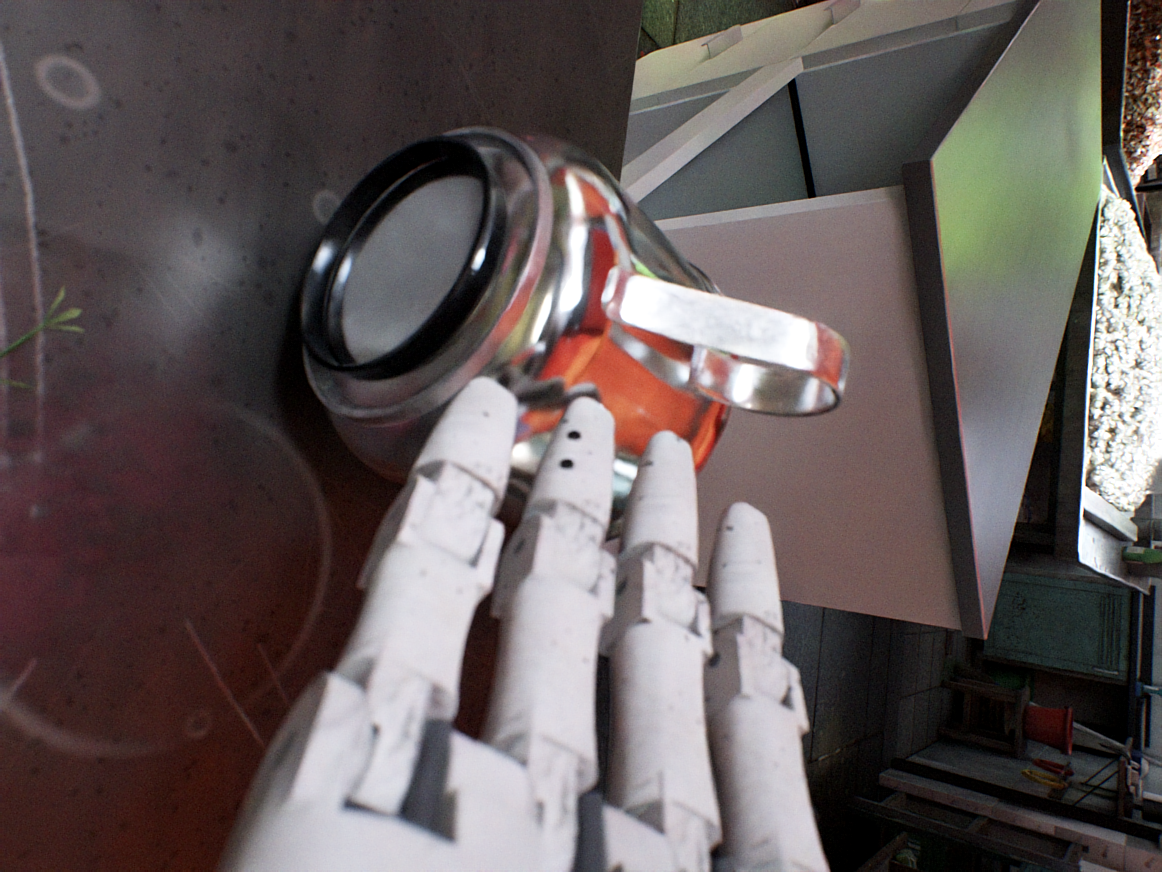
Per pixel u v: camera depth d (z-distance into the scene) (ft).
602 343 0.522
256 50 0.629
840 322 2.124
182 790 0.601
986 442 2.356
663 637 0.398
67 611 0.535
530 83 0.888
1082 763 14.511
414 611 0.310
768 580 0.490
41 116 0.514
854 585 2.631
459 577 0.336
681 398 0.602
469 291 0.504
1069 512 6.947
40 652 0.523
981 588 2.363
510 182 0.540
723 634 0.452
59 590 0.531
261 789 0.259
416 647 0.297
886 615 2.632
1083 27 3.893
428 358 0.520
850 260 2.014
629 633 0.405
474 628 0.845
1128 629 15.285
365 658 0.286
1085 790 12.555
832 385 0.537
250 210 0.629
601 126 0.997
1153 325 7.678
